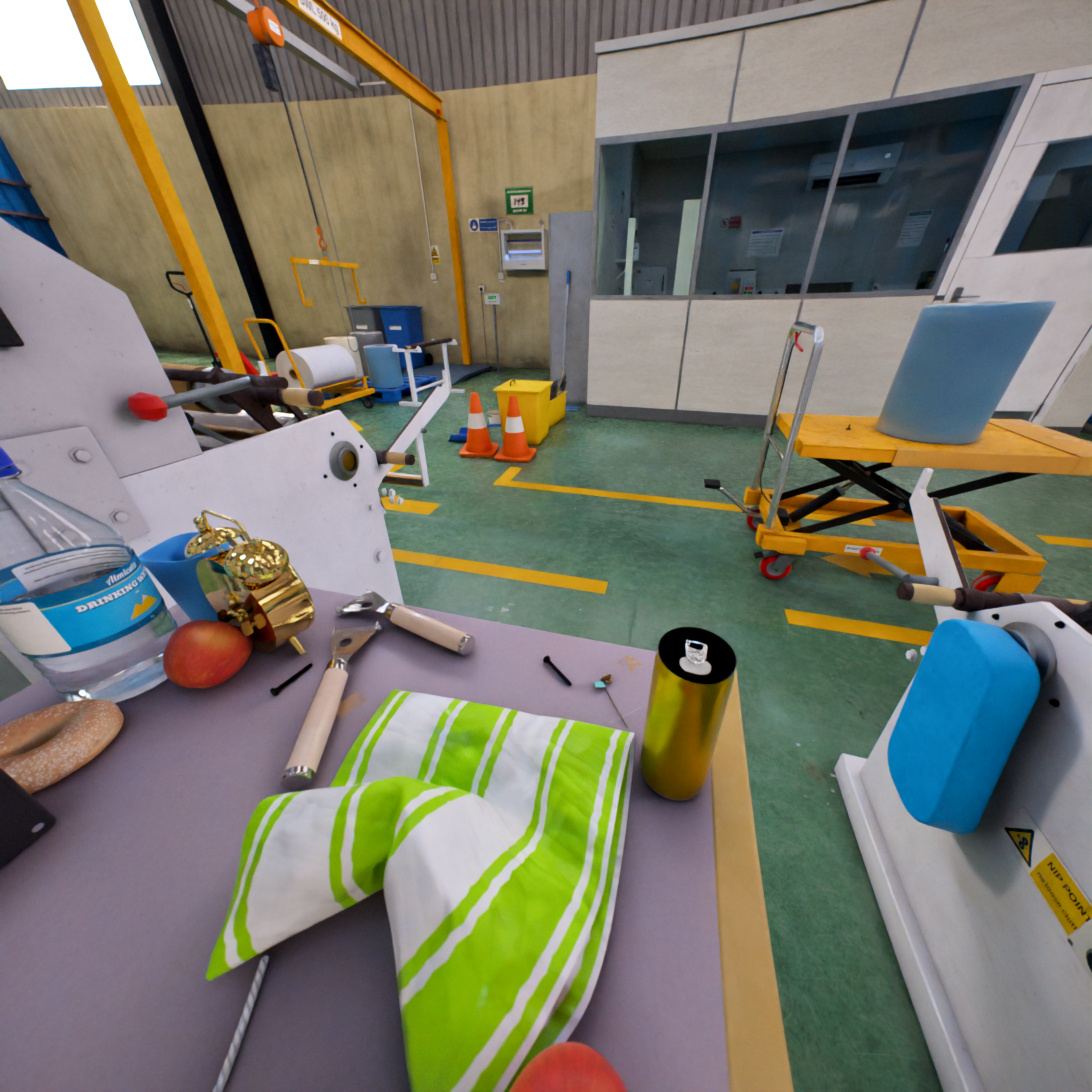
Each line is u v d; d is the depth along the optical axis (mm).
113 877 303
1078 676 592
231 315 8229
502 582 1900
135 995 256
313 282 7499
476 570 1981
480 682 439
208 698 425
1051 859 605
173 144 7071
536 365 7173
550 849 298
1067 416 3480
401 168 6345
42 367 592
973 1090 689
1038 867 621
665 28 5147
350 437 1119
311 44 6094
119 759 374
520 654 473
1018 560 1656
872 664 1482
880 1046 765
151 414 663
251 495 876
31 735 375
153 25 6241
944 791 688
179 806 339
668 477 2969
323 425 1029
